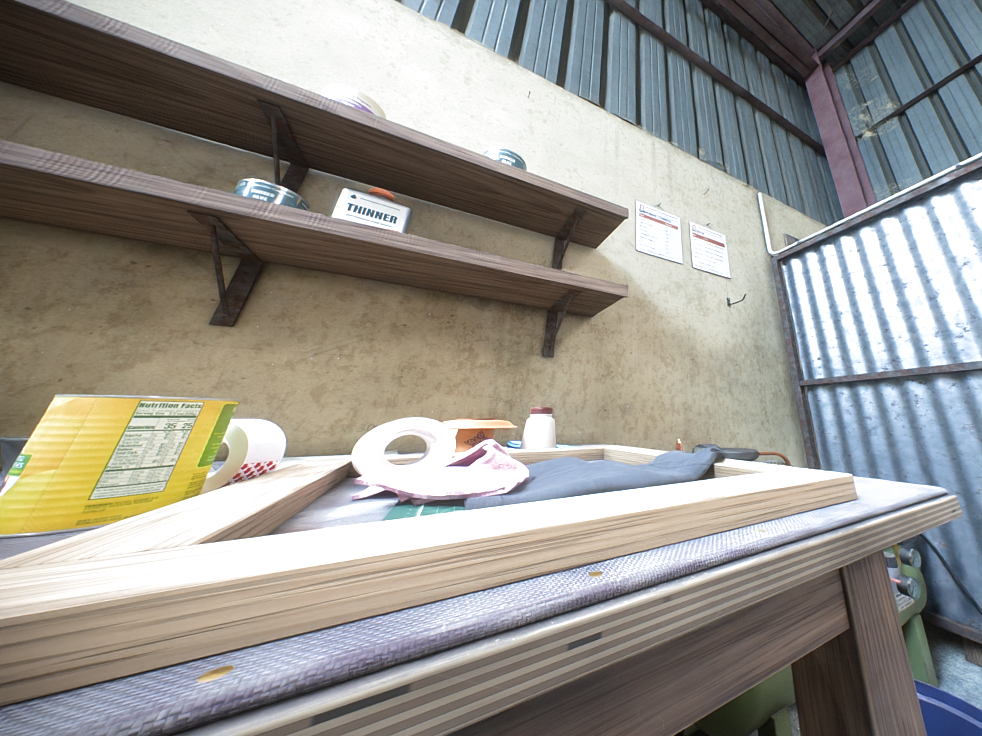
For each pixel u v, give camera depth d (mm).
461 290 783
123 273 549
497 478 262
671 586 136
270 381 599
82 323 512
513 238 944
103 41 485
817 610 234
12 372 468
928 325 1068
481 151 980
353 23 897
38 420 467
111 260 547
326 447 610
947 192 1095
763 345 1397
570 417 867
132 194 449
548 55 1419
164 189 450
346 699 82
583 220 923
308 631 97
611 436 910
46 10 445
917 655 780
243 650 90
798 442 1316
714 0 2658
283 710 78
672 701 166
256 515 162
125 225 519
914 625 794
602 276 1067
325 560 103
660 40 1977
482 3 1309
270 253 607
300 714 78
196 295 585
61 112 570
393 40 944
